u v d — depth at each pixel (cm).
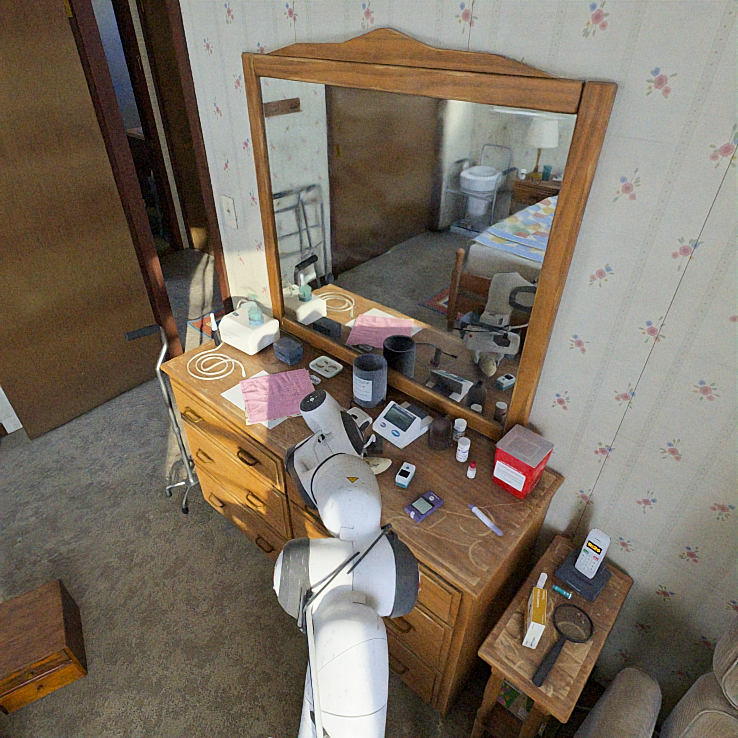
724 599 120.1
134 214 255.3
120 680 166.1
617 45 85.6
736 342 93.8
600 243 102.2
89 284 247.9
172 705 160.3
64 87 208.5
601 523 134.8
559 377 123.1
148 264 271.8
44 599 167.5
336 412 110.6
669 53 81.5
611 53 86.7
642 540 128.3
